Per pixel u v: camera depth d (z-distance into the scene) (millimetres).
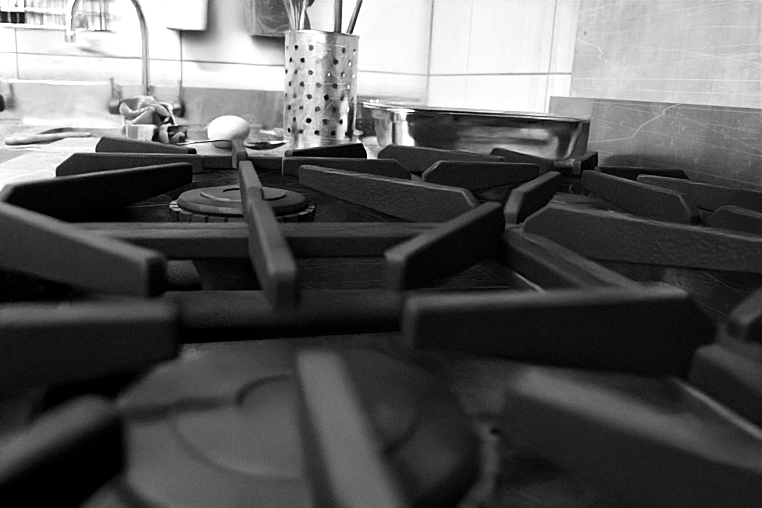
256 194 382
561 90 1090
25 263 277
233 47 1624
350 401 129
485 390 647
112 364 171
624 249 363
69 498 111
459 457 174
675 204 471
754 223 399
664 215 483
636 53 880
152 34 1565
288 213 522
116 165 514
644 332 215
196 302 451
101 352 169
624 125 786
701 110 656
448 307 193
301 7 920
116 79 1572
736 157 612
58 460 107
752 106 685
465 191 421
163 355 174
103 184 405
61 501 109
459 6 1540
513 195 432
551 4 1115
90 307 171
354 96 878
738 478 116
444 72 1650
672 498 125
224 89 1608
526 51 1211
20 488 101
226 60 1628
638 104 758
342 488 101
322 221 776
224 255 354
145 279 223
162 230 350
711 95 744
